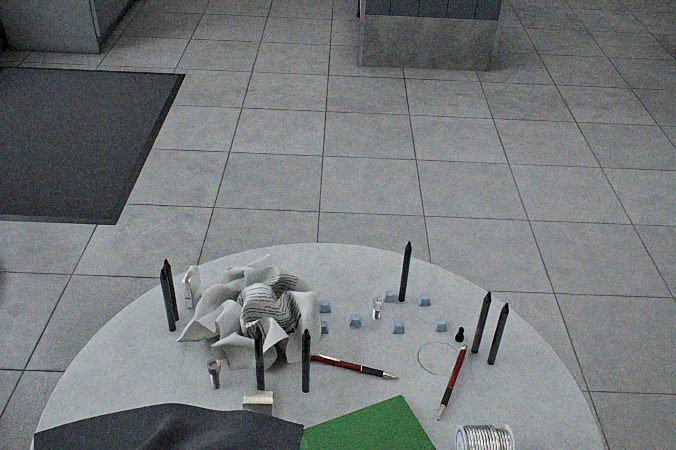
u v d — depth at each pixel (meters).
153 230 1.948
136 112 2.501
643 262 1.922
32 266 1.803
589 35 3.333
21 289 1.731
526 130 2.522
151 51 2.963
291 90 2.711
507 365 0.920
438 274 1.066
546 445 0.820
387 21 2.800
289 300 0.933
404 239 1.962
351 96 2.690
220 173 2.203
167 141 2.352
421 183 2.204
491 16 2.782
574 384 0.898
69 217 1.975
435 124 2.531
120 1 3.101
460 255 1.914
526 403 0.870
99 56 2.898
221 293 0.935
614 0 3.782
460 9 2.765
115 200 2.051
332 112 2.574
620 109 2.694
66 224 1.954
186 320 0.963
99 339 0.928
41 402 1.454
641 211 2.126
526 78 2.895
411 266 1.079
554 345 1.650
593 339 1.671
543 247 1.959
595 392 1.538
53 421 0.819
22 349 1.571
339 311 0.990
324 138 2.413
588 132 2.529
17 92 2.590
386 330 0.963
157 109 2.527
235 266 0.993
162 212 2.020
